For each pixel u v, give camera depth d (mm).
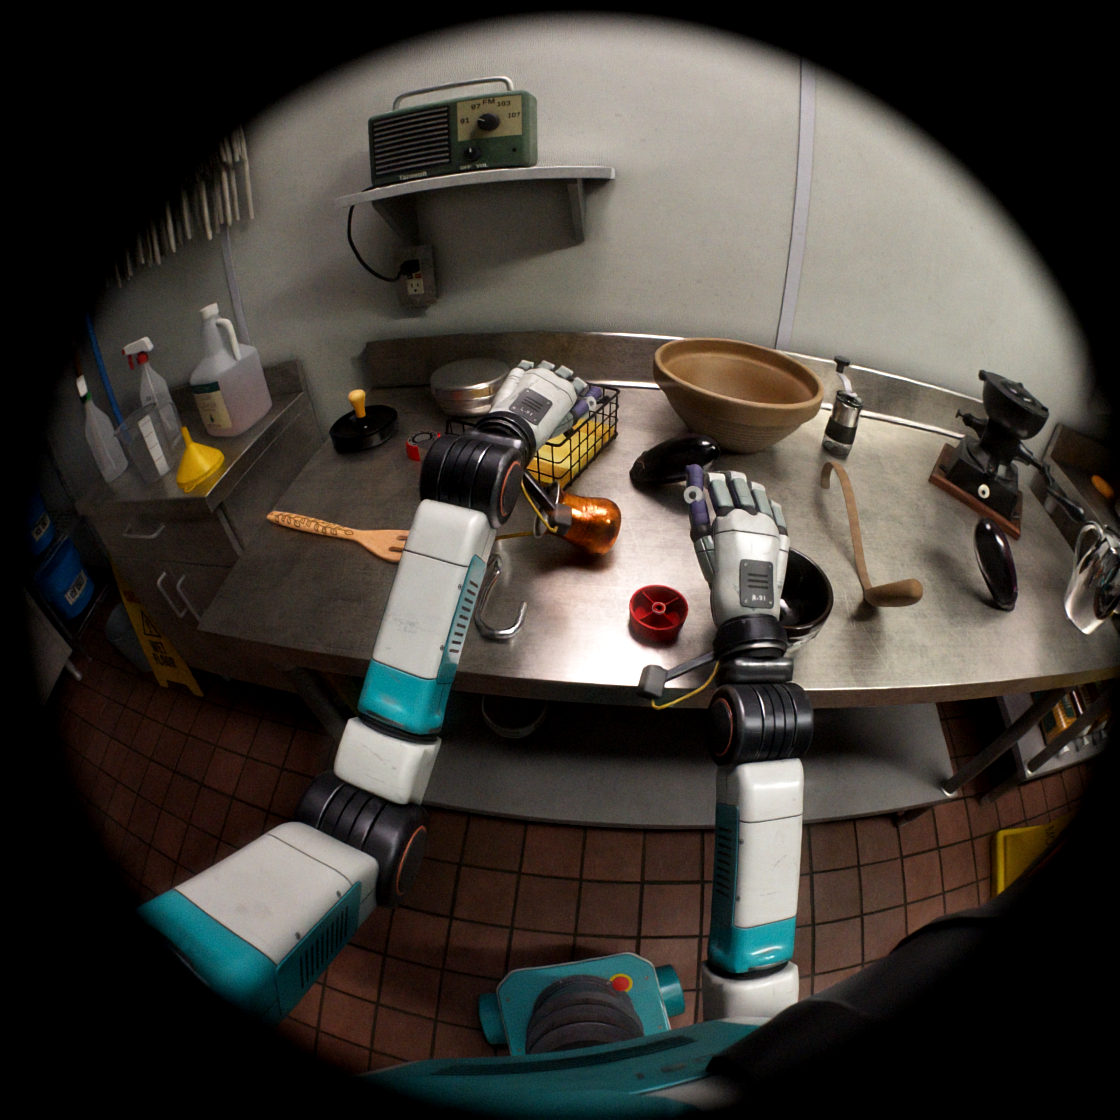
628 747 1078
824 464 768
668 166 657
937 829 1057
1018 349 734
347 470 755
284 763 1258
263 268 799
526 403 488
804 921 944
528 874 1088
